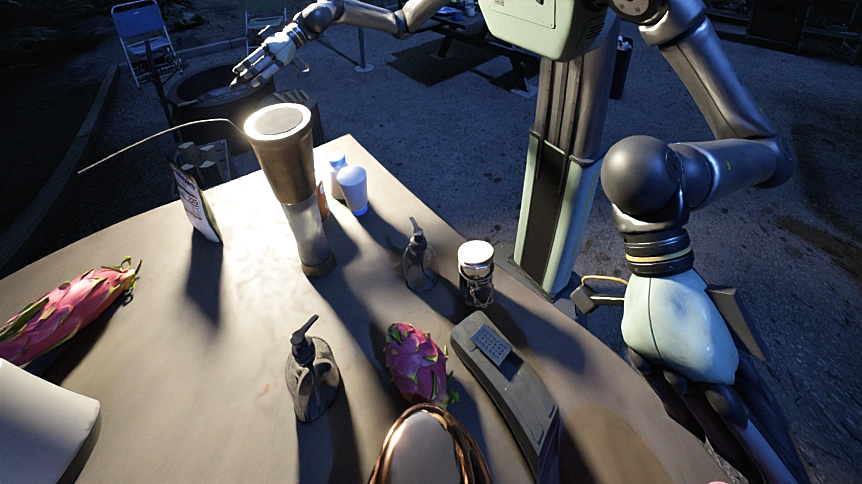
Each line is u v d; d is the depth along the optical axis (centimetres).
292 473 28.5
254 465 29.1
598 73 76.6
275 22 399.6
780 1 341.7
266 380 34.1
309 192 46.1
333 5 83.4
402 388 31.0
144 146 204.7
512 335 40.1
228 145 205.0
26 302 43.1
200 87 244.3
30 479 27.9
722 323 18.0
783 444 17.0
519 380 30.6
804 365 90.2
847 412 84.6
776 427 17.4
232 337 38.3
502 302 45.8
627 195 24.9
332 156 69.4
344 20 87.9
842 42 355.6
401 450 17.2
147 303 41.7
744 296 105.2
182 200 53.6
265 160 41.4
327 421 31.0
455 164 208.7
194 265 48.5
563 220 89.4
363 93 303.7
